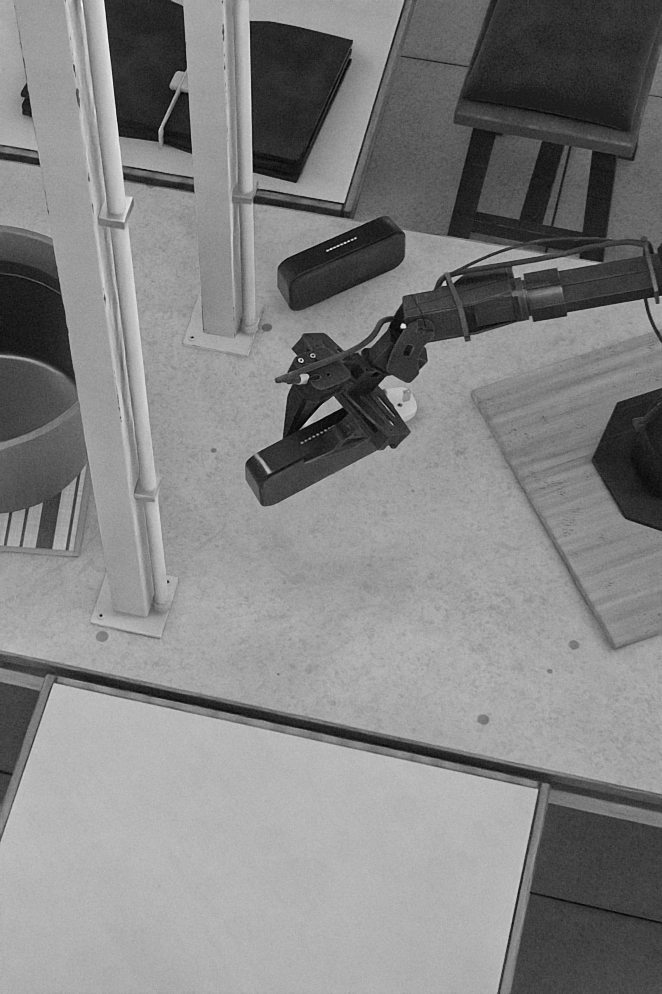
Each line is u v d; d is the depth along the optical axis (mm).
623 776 2317
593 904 2994
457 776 2329
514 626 2420
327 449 2248
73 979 2235
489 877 2266
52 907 2278
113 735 2379
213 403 2604
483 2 3900
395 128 3756
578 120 3178
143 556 2336
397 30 2906
